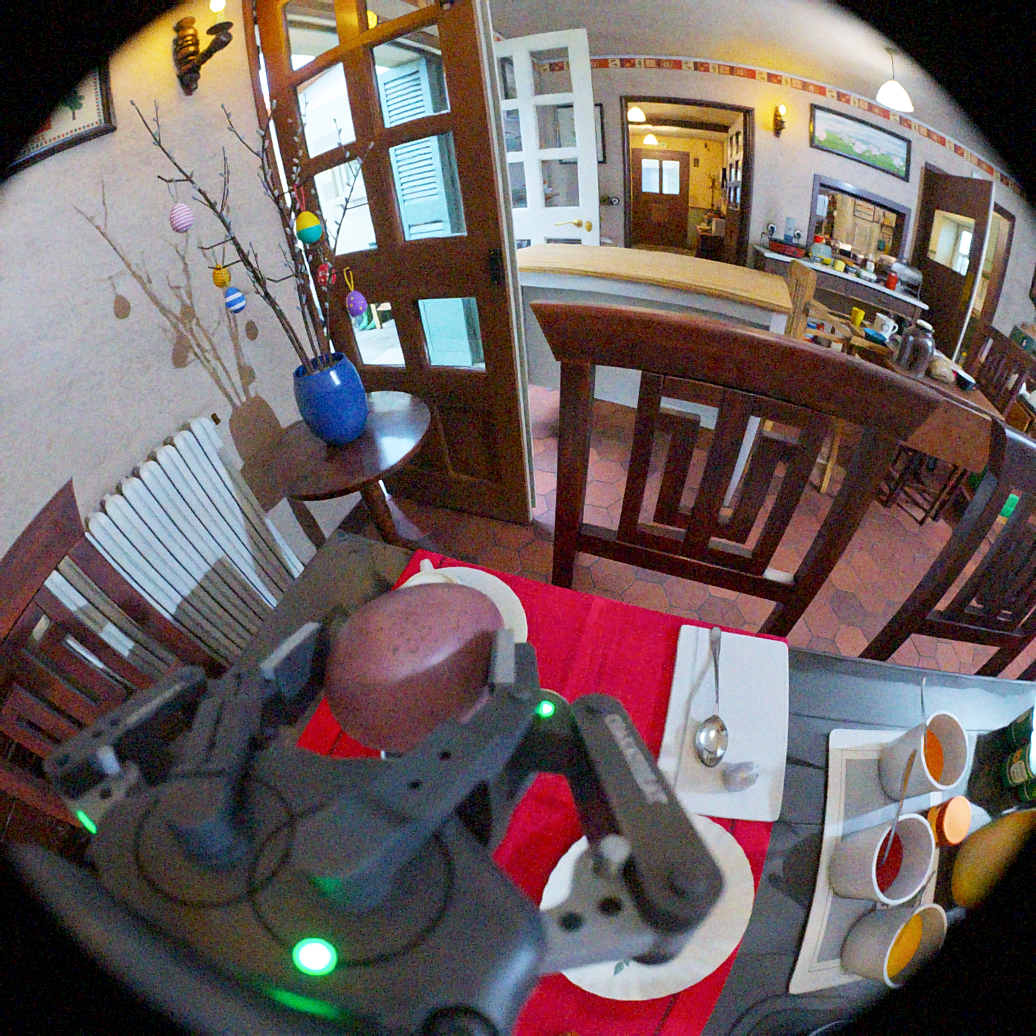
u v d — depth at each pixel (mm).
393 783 55
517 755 86
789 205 2055
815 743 314
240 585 1008
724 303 1052
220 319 855
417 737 111
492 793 67
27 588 246
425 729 111
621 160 2375
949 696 284
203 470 832
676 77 1630
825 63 799
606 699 84
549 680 415
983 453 866
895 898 119
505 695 90
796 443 379
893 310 1853
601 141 2297
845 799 252
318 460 875
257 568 1059
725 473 441
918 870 127
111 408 627
